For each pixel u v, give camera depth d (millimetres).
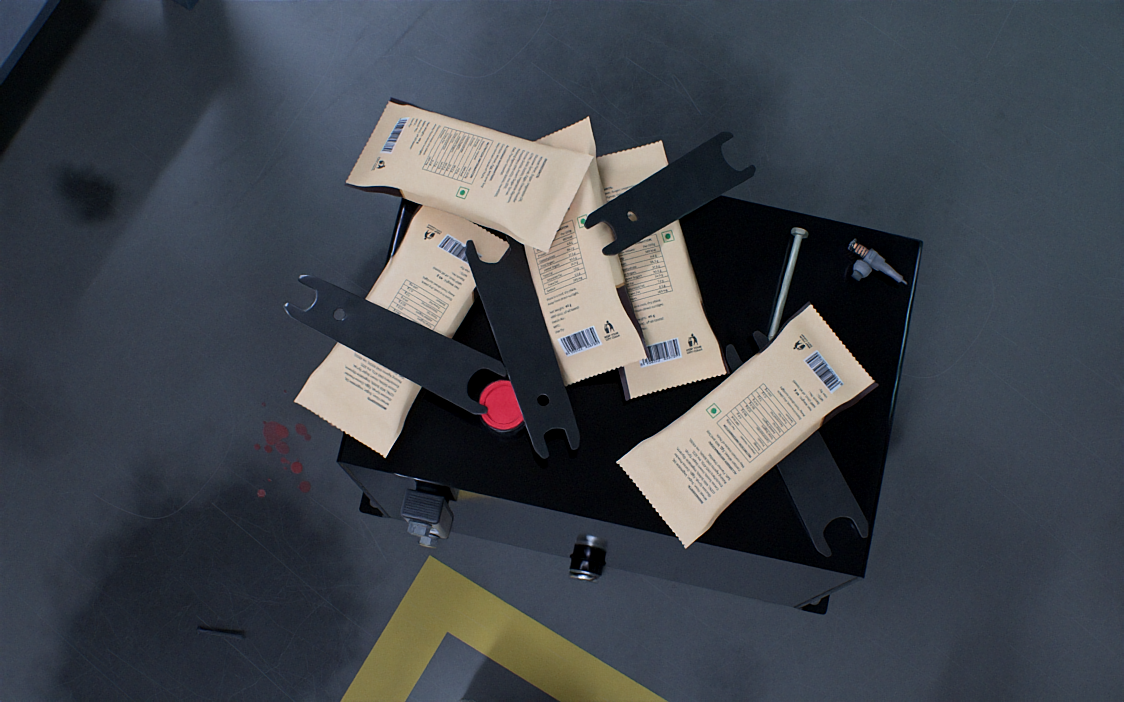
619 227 1120
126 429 1489
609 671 1444
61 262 1522
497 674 1444
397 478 1162
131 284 1518
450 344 1125
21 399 1495
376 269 1521
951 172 1542
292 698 1439
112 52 1567
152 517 1472
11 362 1502
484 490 1134
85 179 1540
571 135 1149
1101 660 1445
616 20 1573
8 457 1483
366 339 1127
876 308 1161
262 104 1555
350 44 1568
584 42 1568
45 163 1543
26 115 1554
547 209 1120
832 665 1445
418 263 1143
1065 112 1555
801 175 1541
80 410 1493
